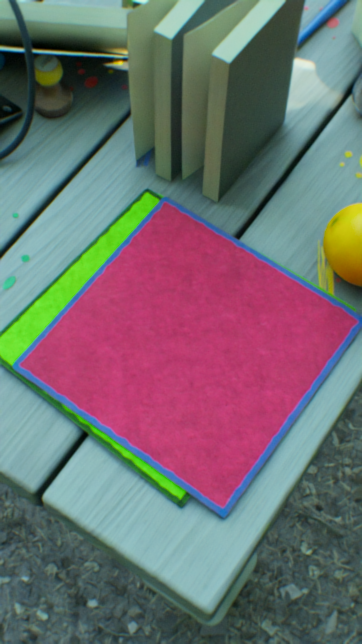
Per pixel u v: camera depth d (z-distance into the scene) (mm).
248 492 636
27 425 657
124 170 763
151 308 695
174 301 698
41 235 732
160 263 713
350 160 770
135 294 700
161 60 634
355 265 668
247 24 616
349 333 690
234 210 746
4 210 743
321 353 680
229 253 718
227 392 663
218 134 671
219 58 603
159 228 728
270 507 631
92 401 659
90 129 782
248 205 748
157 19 650
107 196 750
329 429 660
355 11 815
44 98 775
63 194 751
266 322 690
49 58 749
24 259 721
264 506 632
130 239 723
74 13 715
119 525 624
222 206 747
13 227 735
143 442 645
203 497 628
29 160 766
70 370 670
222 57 603
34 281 712
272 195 773
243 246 722
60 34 758
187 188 755
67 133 780
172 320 690
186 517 627
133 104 706
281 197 752
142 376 669
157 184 757
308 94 803
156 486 634
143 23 641
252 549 620
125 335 684
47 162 766
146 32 651
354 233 662
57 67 748
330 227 683
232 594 1319
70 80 807
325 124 803
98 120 787
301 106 797
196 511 629
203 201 749
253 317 692
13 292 708
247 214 745
